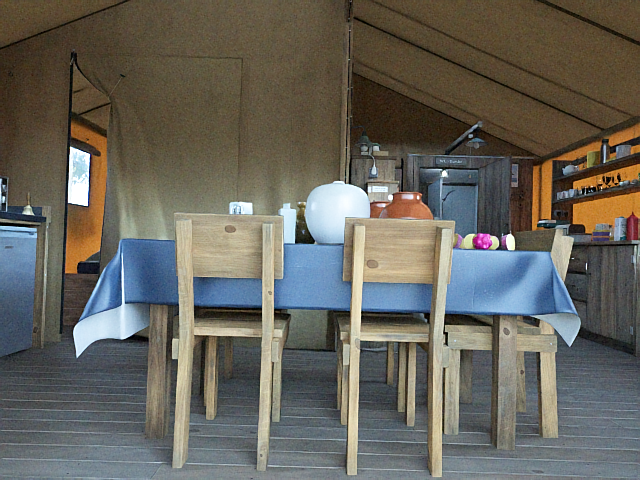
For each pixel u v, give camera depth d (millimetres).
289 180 3259
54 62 3280
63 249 3248
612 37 3323
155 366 1690
